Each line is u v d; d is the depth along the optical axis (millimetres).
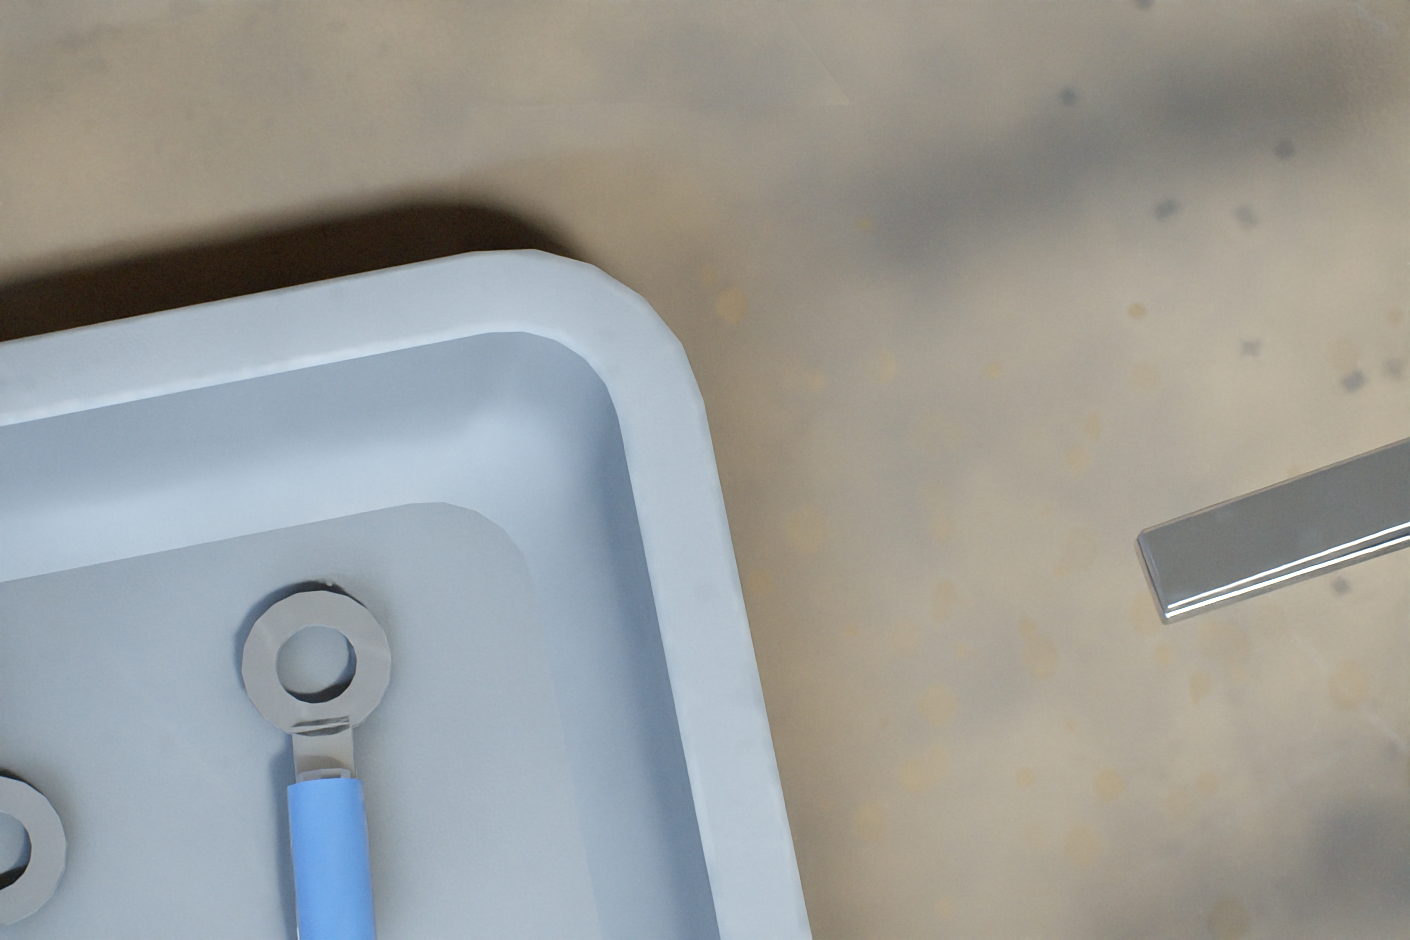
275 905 323
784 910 307
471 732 326
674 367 316
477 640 327
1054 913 324
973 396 334
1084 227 337
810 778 327
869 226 337
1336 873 324
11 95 342
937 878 325
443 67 342
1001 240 337
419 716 326
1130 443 332
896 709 328
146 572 329
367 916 316
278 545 329
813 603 330
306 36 343
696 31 342
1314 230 336
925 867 325
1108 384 334
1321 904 323
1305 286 335
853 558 331
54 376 318
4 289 338
